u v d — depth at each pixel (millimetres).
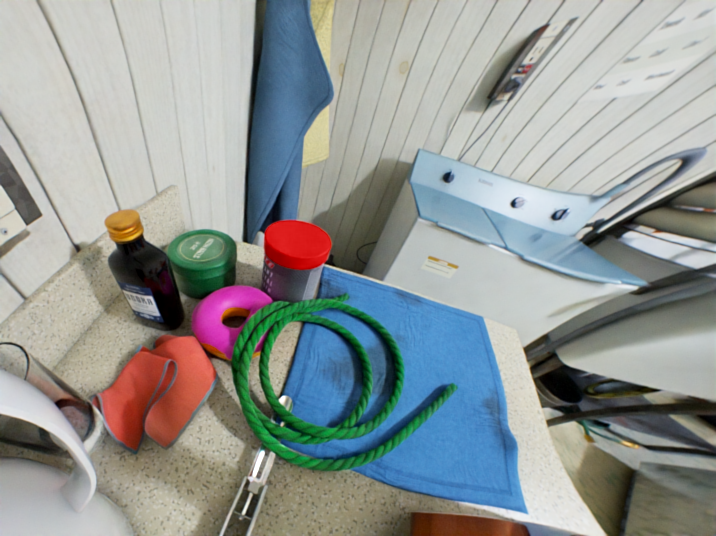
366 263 1399
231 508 178
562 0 563
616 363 694
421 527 148
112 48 195
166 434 222
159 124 294
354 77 774
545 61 610
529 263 629
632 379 725
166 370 240
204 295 319
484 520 123
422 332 312
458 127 766
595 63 602
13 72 145
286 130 522
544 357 1369
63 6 159
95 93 199
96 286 281
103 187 258
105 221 186
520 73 608
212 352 265
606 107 639
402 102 780
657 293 618
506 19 586
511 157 763
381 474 208
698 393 704
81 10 168
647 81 610
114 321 299
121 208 298
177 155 356
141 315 273
